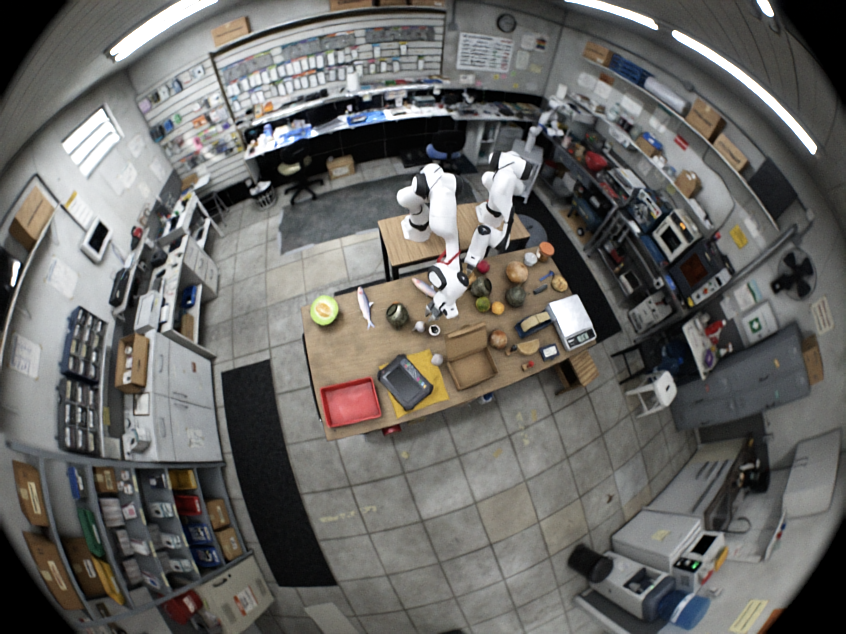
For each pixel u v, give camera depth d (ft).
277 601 3.727
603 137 7.410
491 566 4.791
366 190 10.307
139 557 1.386
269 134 7.629
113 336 3.590
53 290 1.622
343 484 5.839
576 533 5.056
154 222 5.748
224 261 8.718
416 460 6.230
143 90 3.235
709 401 4.759
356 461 6.144
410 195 4.295
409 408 3.921
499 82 8.697
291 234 9.246
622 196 6.808
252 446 6.022
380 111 8.715
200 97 4.962
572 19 4.991
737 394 3.628
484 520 5.478
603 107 6.615
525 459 6.223
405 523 5.438
